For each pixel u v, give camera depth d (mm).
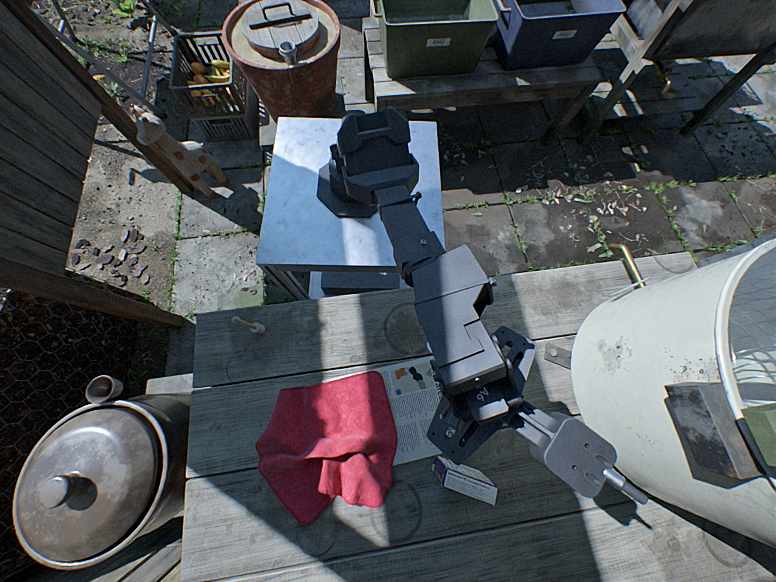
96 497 537
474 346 205
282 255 708
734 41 1336
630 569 460
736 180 1715
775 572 464
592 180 1690
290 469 486
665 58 1394
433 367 224
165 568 835
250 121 1750
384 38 1212
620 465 434
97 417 596
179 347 1320
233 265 1457
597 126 1646
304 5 1229
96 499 536
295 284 930
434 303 235
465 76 1344
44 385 929
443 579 450
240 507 473
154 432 615
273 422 491
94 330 1128
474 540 467
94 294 922
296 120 846
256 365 545
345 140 363
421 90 1307
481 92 1345
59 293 815
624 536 474
